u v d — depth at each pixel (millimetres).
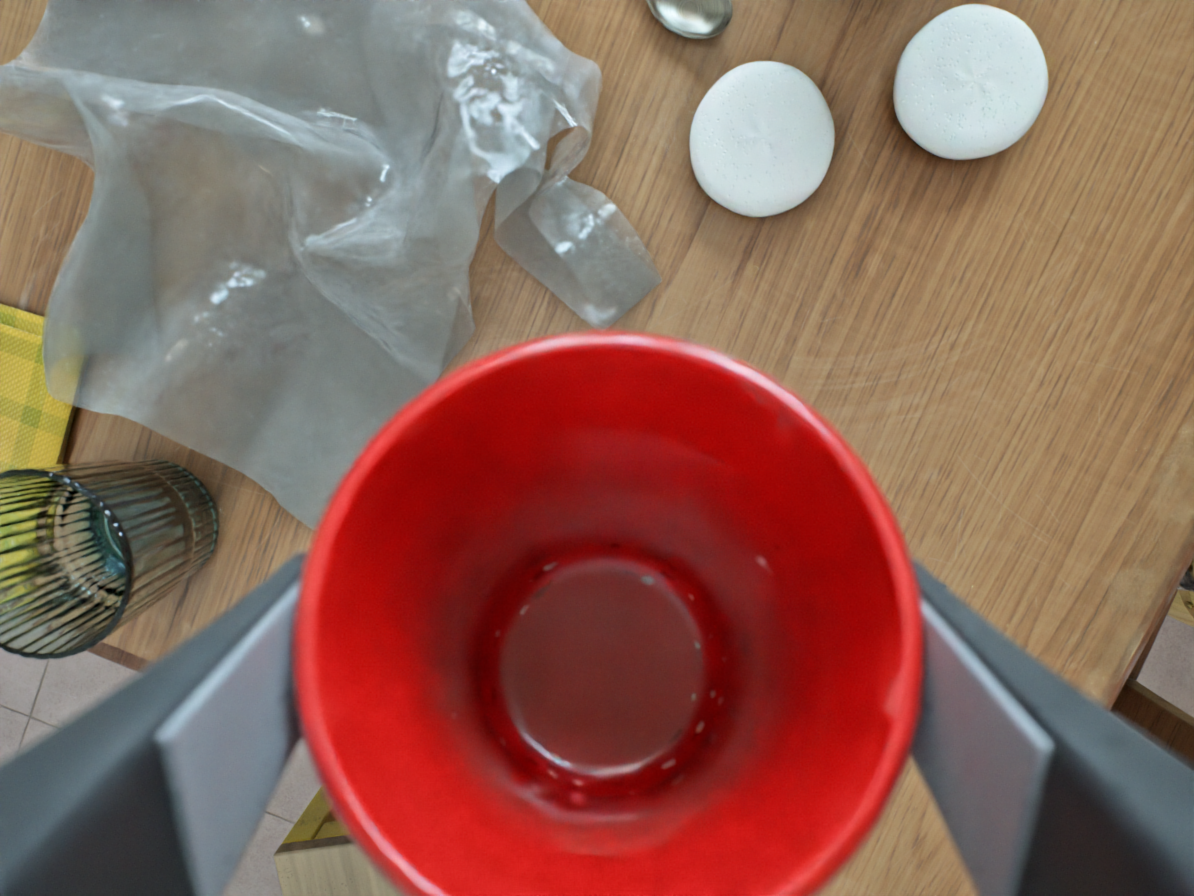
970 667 88
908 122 369
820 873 90
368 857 91
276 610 99
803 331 401
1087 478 407
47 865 60
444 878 93
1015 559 414
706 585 182
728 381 113
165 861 76
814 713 116
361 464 106
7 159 401
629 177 393
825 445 109
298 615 100
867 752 98
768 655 145
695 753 179
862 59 382
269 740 96
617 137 391
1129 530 410
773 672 140
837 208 392
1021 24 360
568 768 183
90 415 418
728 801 122
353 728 101
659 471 143
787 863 94
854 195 391
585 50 386
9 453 415
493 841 109
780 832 101
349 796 93
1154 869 60
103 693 1246
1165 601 416
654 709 188
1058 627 419
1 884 56
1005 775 80
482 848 105
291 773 1255
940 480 410
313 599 100
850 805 95
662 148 391
